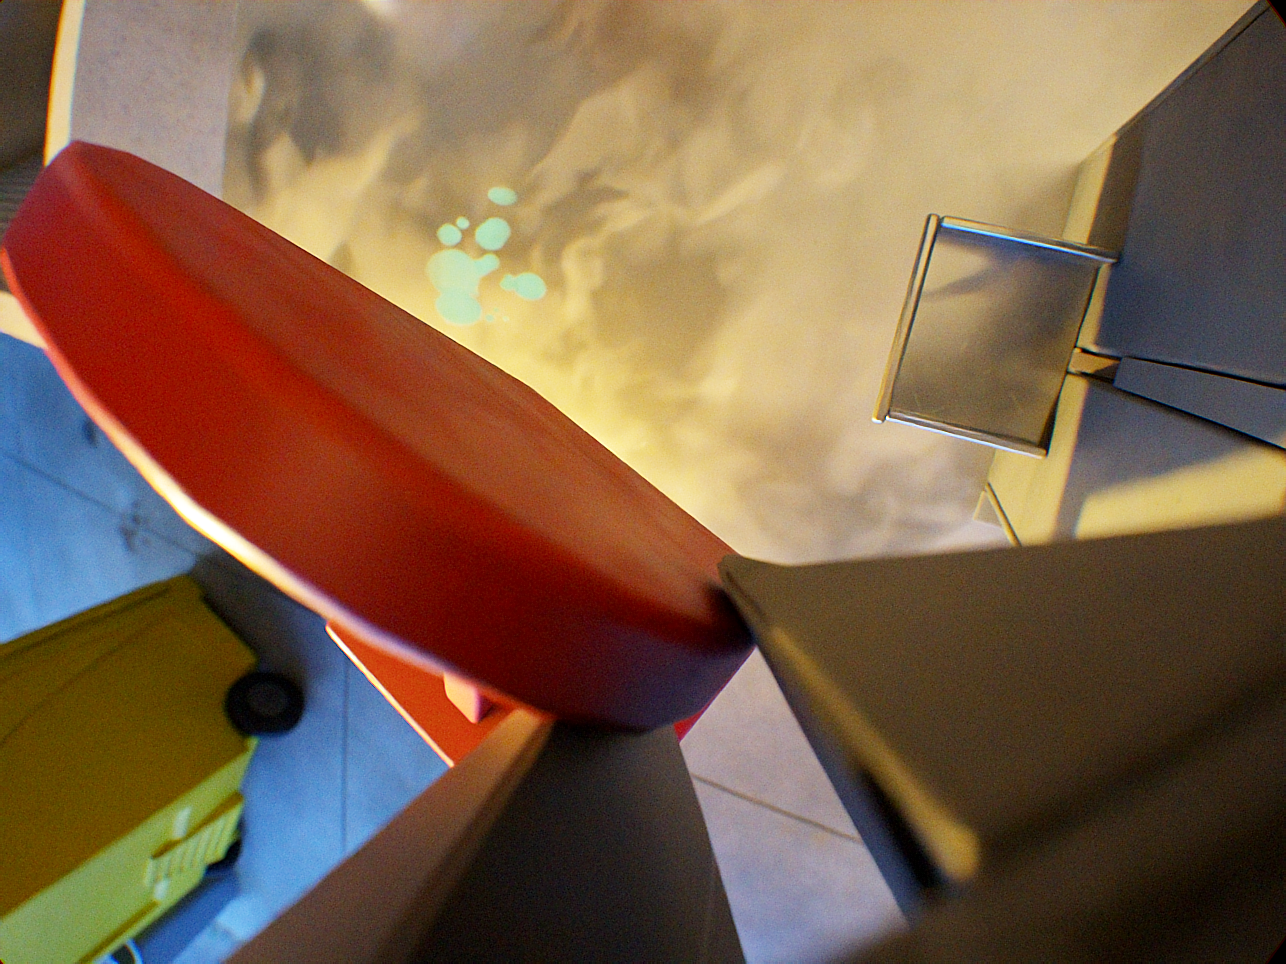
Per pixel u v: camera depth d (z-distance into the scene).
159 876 1.602
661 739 0.082
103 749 1.396
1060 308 0.191
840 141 0.272
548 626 0.052
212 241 0.063
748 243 0.295
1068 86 0.237
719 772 1.369
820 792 1.295
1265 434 0.081
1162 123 0.150
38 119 0.891
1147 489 0.116
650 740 0.078
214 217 0.076
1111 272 0.171
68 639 1.507
